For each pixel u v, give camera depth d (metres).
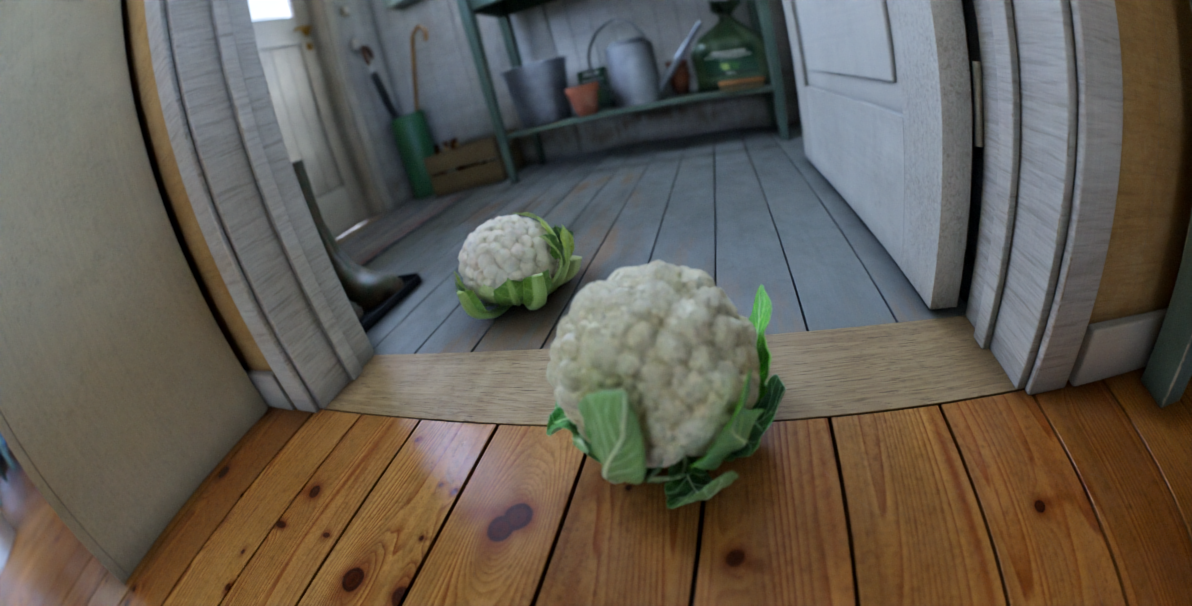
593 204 1.163
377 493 0.396
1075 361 0.264
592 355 0.284
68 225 0.257
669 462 0.289
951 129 0.333
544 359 0.556
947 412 0.317
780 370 0.434
